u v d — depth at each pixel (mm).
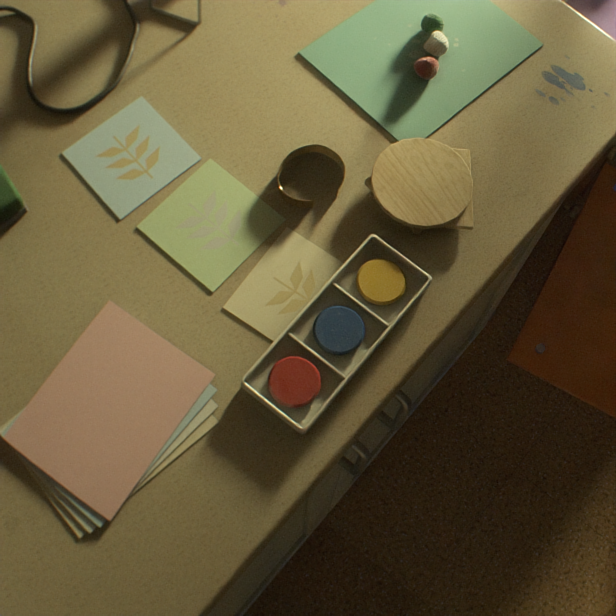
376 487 1520
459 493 1557
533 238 1168
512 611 1493
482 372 1667
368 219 732
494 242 757
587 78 863
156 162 697
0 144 663
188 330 650
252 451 627
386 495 1519
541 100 835
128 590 558
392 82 794
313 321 678
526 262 1792
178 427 615
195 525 592
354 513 1490
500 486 1584
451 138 789
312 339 672
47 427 583
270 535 608
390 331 691
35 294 623
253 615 1367
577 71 863
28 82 687
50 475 570
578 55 873
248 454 625
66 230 652
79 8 738
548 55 862
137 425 605
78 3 739
